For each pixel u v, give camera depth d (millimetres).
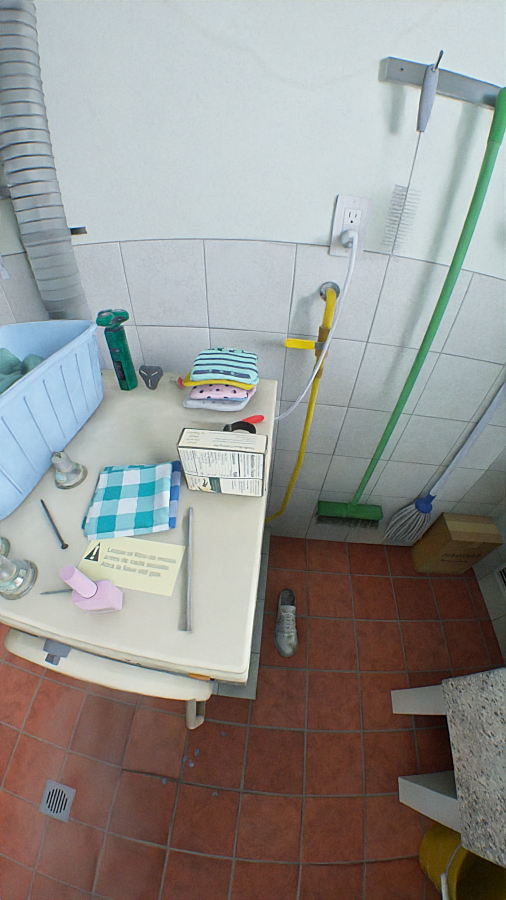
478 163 367
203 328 670
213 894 411
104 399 532
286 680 904
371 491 1050
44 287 515
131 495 353
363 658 960
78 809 541
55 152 403
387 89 315
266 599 1130
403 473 962
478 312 561
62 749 665
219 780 663
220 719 801
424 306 574
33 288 611
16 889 307
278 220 493
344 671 928
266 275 571
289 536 1350
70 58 283
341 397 771
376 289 565
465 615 1068
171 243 536
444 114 324
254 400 548
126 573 285
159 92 342
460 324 588
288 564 1251
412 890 392
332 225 489
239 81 329
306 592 1158
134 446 435
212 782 657
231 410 510
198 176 445
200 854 497
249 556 310
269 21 257
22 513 328
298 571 1228
